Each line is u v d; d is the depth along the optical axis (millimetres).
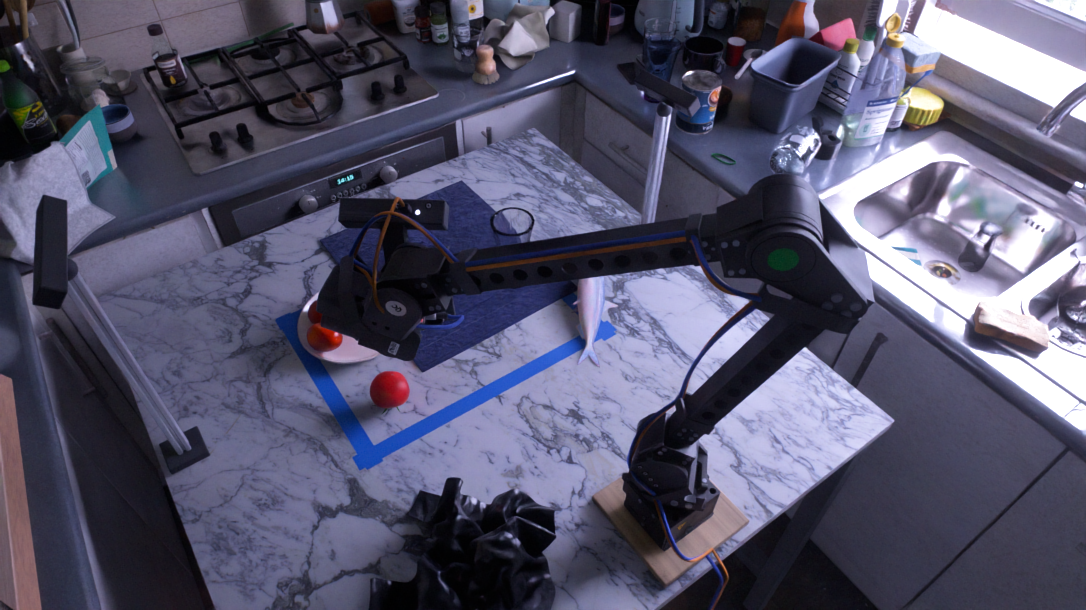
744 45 1797
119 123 1545
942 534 1427
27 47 1549
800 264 610
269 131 1602
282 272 1382
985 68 1609
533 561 956
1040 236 1484
